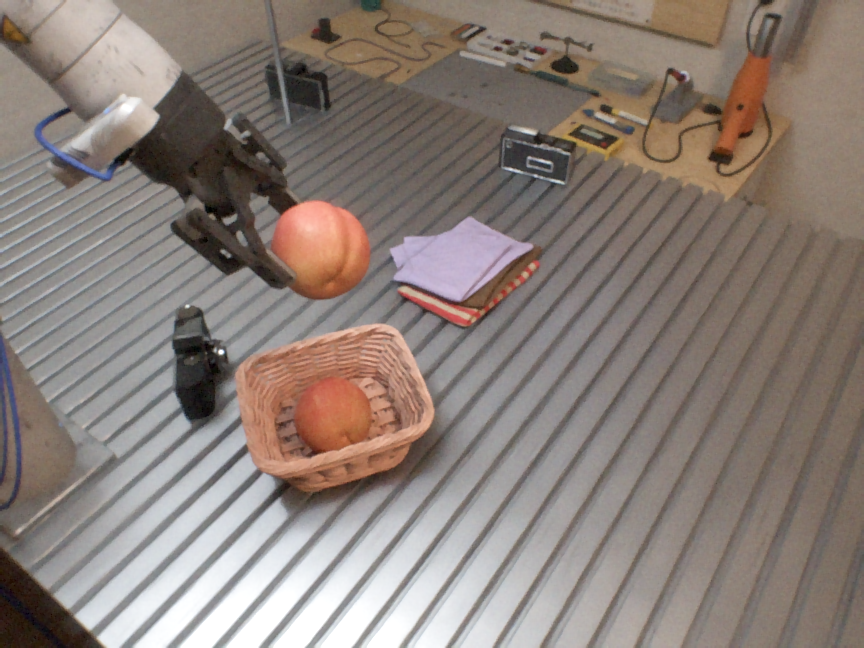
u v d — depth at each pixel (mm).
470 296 942
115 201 1144
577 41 1746
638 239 1067
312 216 565
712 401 836
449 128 1297
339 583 686
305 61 1490
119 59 452
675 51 1610
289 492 758
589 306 955
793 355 886
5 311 964
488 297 941
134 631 657
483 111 1571
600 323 932
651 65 1665
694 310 945
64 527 733
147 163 493
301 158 1225
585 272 1021
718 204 1114
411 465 780
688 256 1024
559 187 1151
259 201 1136
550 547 709
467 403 841
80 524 737
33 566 707
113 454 782
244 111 1344
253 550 712
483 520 731
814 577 684
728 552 715
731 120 1405
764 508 736
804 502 741
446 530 737
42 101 1481
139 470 781
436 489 765
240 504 749
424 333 922
